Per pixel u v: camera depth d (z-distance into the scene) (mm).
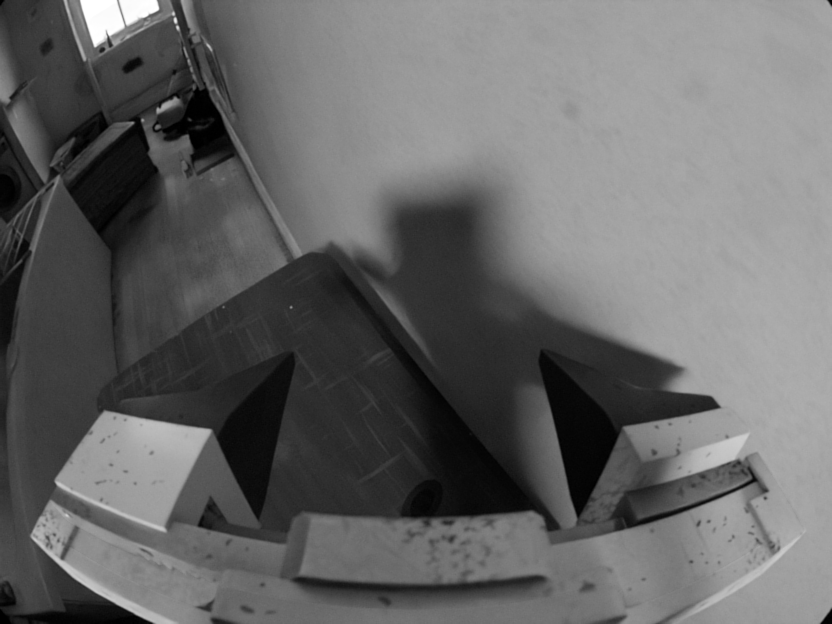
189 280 1367
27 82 1314
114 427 68
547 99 98
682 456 63
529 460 273
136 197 1769
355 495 275
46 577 284
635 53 64
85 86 2020
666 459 63
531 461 270
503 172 137
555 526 295
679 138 67
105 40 1899
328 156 340
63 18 1296
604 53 71
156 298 1329
